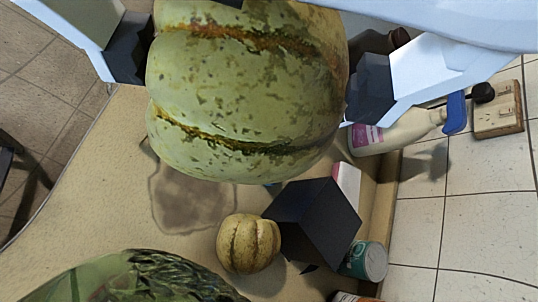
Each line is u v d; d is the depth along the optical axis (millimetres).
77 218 326
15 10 1041
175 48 73
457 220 520
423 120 534
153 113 87
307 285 519
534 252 415
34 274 294
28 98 1000
